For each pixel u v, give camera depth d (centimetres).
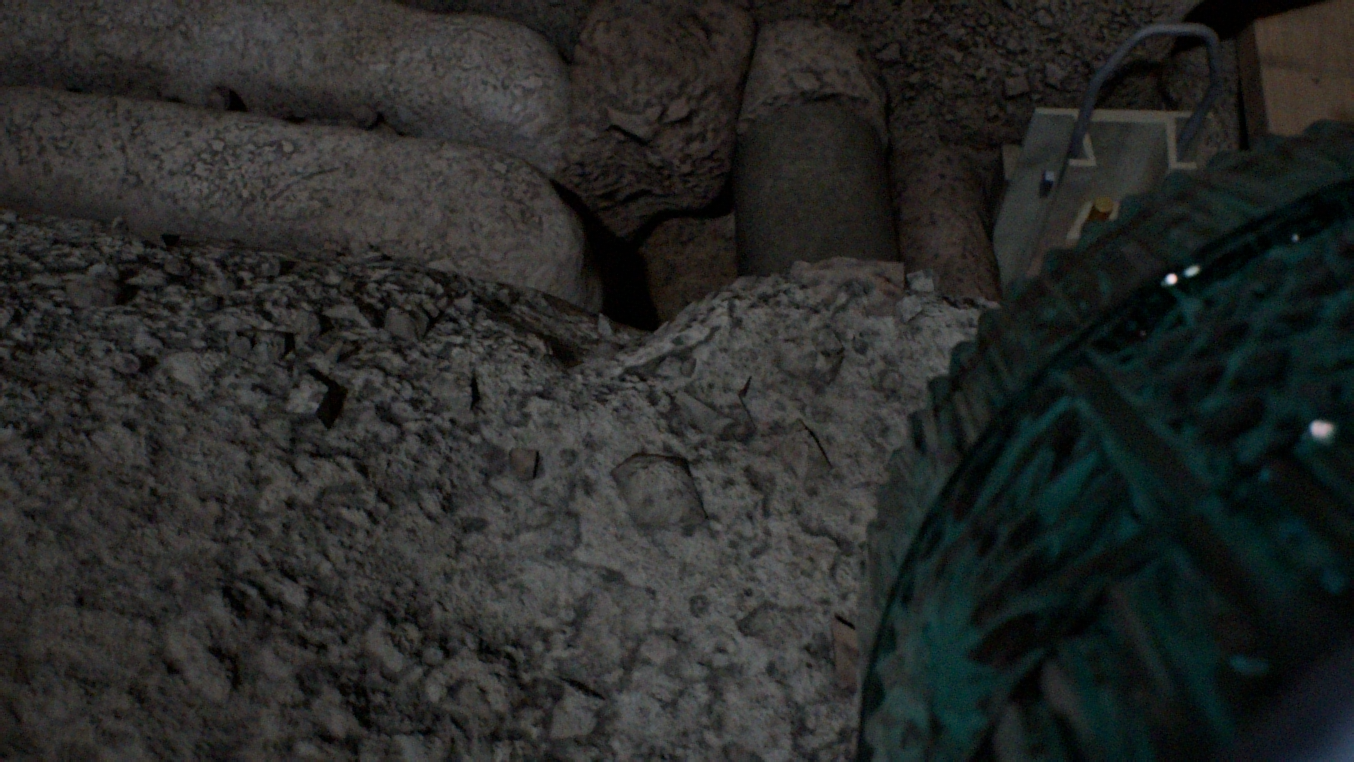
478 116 98.7
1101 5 92.4
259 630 22.2
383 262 31.0
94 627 20.9
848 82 98.2
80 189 92.4
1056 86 98.6
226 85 102.3
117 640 20.9
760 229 94.3
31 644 20.3
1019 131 102.7
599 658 23.9
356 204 90.6
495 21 101.2
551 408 26.7
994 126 102.6
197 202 91.4
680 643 24.0
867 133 98.9
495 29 100.1
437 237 90.2
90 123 94.1
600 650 24.0
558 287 94.0
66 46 101.7
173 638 21.2
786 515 25.3
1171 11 90.2
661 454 26.2
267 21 100.6
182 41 100.9
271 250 30.5
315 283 28.8
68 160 92.8
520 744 23.0
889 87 104.1
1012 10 96.3
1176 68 106.0
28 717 19.6
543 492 25.7
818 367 26.7
